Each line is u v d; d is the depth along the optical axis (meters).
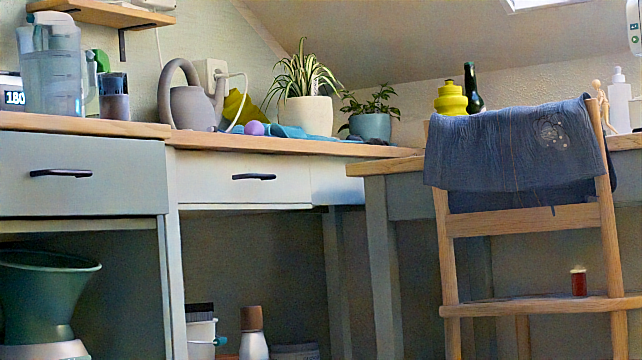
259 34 3.315
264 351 2.656
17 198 1.937
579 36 3.136
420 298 3.412
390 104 3.460
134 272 2.272
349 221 3.515
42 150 1.992
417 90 3.422
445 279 2.619
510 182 2.504
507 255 3.297
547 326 3.245
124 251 2.283
